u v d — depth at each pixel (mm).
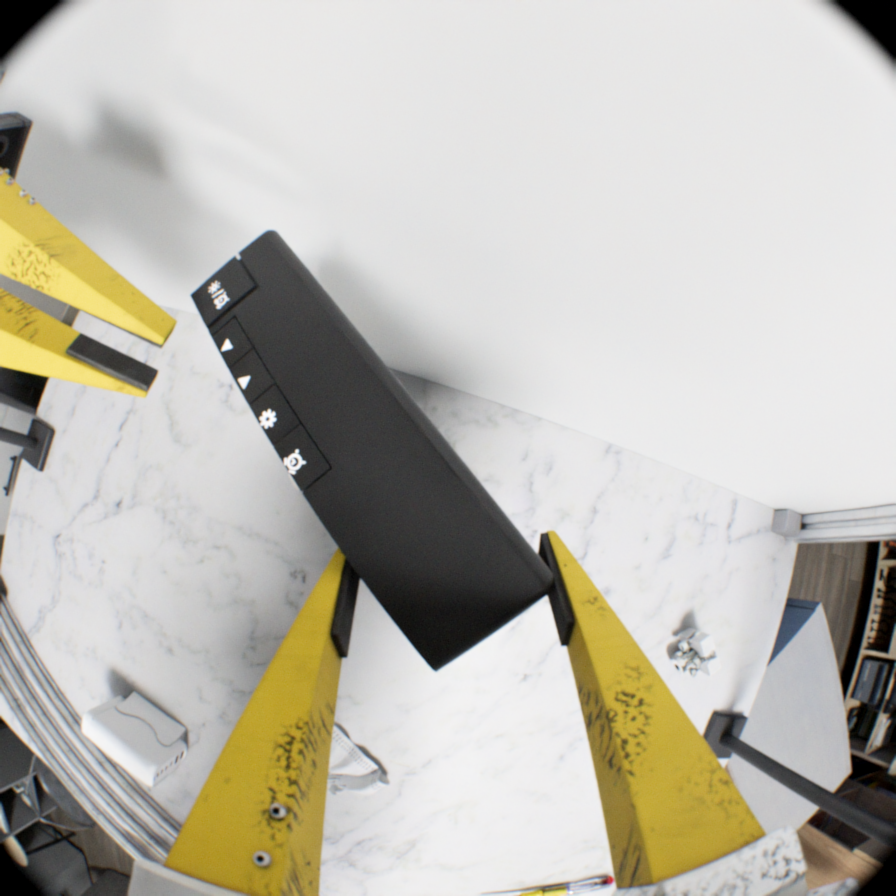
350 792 337
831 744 440
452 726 356
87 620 352
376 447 105
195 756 332
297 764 56
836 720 450
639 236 146
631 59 73
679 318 186
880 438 177
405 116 122
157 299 403
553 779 346
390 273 242
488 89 102
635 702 64
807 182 80
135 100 111
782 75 52
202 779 327
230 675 355
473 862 322
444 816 335
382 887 309
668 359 226
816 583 1208
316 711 70
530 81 94
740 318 163
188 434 397
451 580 97
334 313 114
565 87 92
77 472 383
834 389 168
